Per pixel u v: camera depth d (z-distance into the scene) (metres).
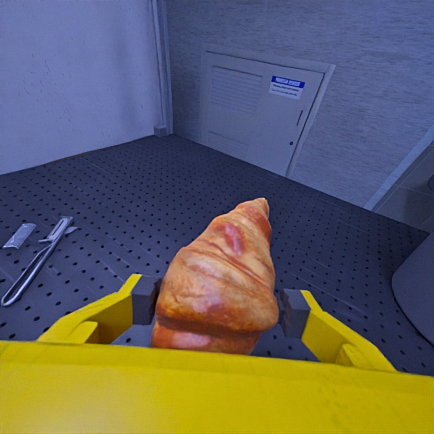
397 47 0.878
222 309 0.079
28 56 0.458
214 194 0.552
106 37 0.552
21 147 0.505
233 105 1.364
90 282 0.319
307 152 1.285
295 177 1.419
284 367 0.053
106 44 0.558
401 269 0.375
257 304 0.087
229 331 0.081
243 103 1.324
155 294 0.097
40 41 0.464
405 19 0.833
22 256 0.339
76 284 0.314
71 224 0.406
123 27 0.581
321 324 0.084
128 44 0.608
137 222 0.433
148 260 0.365
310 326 0.089
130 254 0.369
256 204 0.129
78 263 0.342
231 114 1.400
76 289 0.310
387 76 0.933
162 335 0.085
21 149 0.507
